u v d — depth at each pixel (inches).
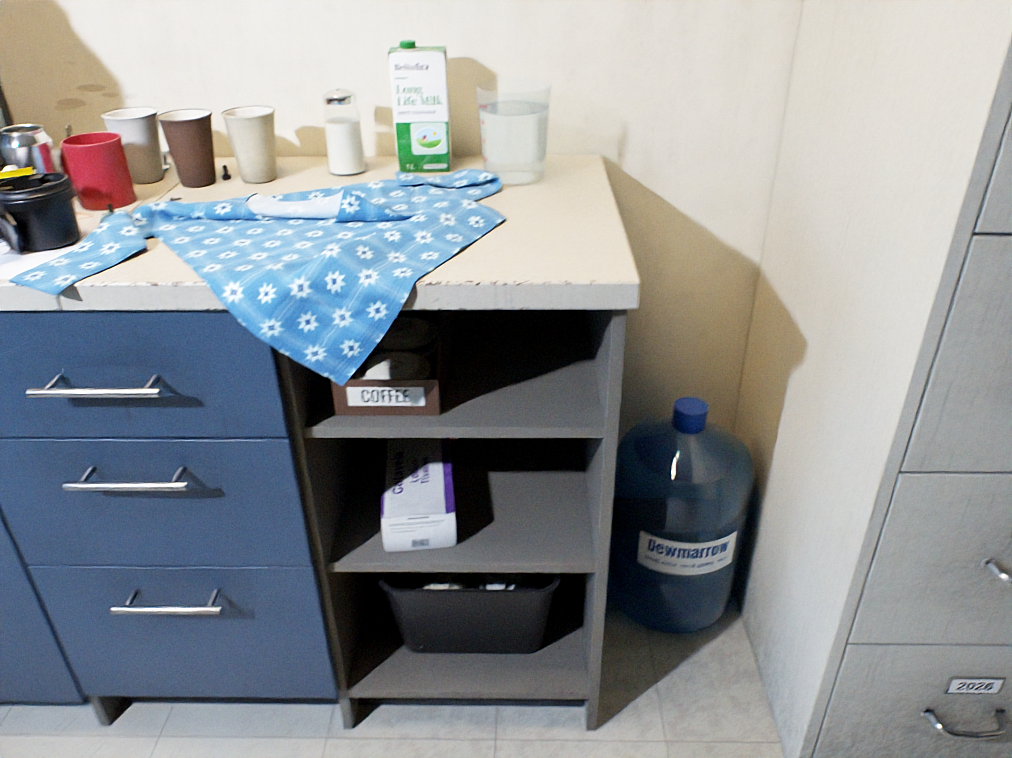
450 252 39.65
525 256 39.54
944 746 50.40
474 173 49.32
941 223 33.63
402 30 51.95
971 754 50.77
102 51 52.97
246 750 54.95
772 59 52.45
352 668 55.71
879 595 43.62
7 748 55.29
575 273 37.64
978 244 33.02
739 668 60.37
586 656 55.57
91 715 57.49
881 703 48.34
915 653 45.98
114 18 51.90
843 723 49.40
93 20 51.99
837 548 44.82
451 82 53.58
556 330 52.95
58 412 41.70
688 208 57.82
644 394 66.18
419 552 49.36
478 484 55.11
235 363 39.94
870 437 40.54
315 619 49.47
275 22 51.85
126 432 42.29
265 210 43.70
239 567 47.33
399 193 47.22
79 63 53.40
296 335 37.71
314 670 51.97
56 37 52.57
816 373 48.04
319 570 48.31
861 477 41.63
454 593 51.87
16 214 39.50
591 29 51.71
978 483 39.49
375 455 58.18
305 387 43.93
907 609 44.14
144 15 51.77
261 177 50.31
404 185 47.93
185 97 54.42
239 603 48.86
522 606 52.97
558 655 56.47
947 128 33.15
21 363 40.18
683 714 56.99
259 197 45.57
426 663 56.00
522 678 54.82
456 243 40.33
